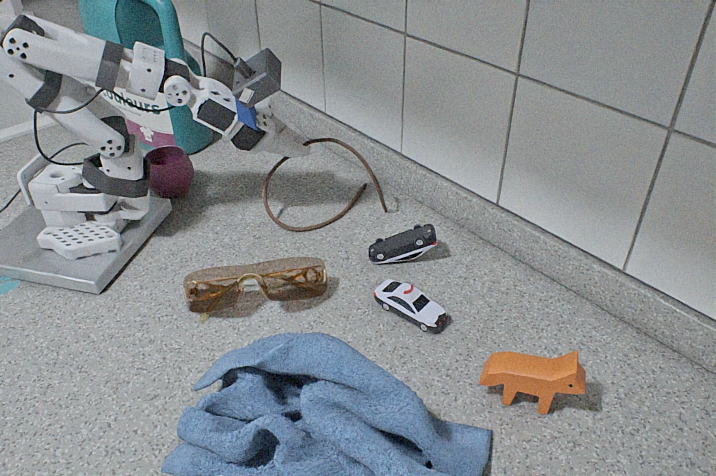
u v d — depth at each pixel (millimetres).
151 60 583
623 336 581
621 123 520
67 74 550
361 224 728
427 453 437
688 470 471
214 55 1036
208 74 1062
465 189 703
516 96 591
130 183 636
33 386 544
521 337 582
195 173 823
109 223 674
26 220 711
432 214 742
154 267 670
